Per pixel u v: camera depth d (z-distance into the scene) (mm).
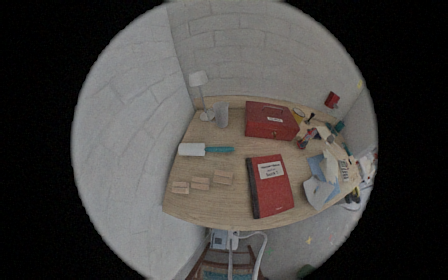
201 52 247
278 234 581
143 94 166
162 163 290
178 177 288
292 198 197
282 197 207
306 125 400
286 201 196
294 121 295
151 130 230
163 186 280
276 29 105
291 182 240
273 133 319
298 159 286
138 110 164
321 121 422
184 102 424
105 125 69
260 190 233
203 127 430
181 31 136
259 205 206
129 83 104
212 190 258
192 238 407
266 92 401
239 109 502
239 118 451
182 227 339
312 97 323
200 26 131
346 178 142
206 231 715
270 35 141
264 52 221
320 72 176
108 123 76
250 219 194
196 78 264
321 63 132
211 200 239
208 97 456
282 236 547
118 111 98
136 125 166
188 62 286
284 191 217
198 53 250
